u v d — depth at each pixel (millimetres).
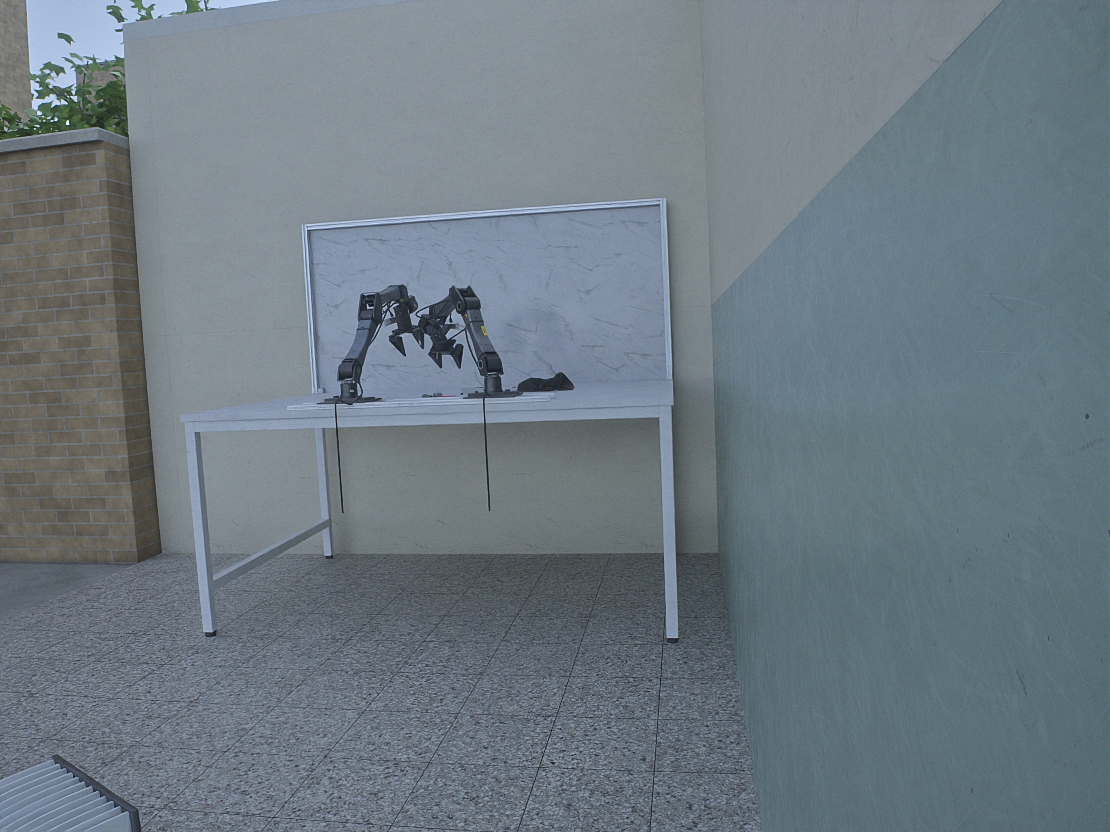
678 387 4187
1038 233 333
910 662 555
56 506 4589
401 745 2312
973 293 414
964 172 418
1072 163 300
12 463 4612
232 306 4539
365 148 4336
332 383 4418
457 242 4250
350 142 4347
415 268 4295
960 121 420
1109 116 271
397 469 4468
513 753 2240
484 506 4408
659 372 4158
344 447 4506
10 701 2688
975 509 421
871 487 664
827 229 821
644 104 4087
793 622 1196
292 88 4372
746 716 2305
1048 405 330
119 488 4510
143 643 3226
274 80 4384
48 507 4598
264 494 4609
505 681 2731
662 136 4087
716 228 3241
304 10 4323
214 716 2540
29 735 2432
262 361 4539
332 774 2162
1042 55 320
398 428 4446
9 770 2216
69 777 1654
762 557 1681
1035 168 333
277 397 4543
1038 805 345
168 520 4723
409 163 4306
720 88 2571
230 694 2706
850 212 707
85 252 4416
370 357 4374
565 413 2982
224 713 2560
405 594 3757
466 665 2884
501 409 3005
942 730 484
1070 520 313
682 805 1944
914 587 542
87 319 4450
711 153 3420
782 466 1284
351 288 4355
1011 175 358
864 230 656
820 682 953
